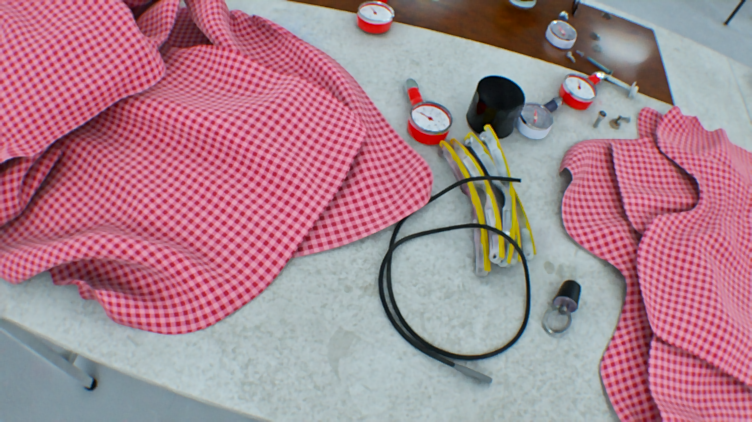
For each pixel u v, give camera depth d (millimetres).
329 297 594
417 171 674
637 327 598
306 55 771
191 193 634
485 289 621
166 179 642
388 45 841
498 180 652
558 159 748
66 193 601
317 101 709
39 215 580
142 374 517
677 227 651
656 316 572
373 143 709
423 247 643
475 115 733
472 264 637
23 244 542
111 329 538
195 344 544
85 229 583
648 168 733
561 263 652
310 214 631
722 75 962
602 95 844
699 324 552
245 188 643
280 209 632
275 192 643
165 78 699
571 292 596
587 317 613
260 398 522
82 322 536
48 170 586
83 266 562
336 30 849
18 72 529
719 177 688
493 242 622
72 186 611
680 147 736
